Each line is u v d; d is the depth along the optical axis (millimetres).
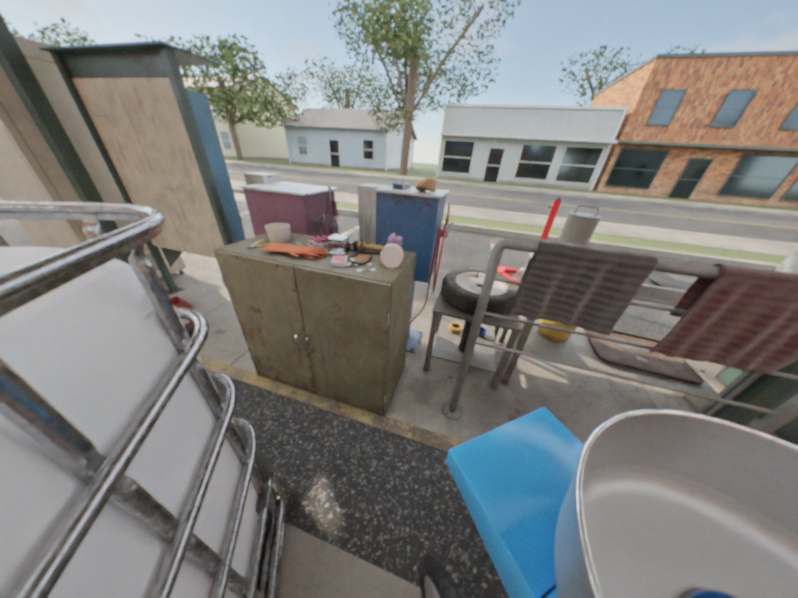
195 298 2344
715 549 376
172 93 1436
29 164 1670
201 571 475
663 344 900
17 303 214
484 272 1690
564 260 859
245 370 1630
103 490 270
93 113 1552
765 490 385
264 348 1420
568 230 1246
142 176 1822
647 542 378
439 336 1835
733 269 740
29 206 418
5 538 215
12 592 204
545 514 461
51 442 241
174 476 425
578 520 267
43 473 245
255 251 1162
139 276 374
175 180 1747
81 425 284
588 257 830
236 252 1137
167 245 2125
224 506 578
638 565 355
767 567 362
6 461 222
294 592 831
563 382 1711
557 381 1716
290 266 1052
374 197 1519
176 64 1362
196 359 494
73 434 253
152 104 1509
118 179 1891
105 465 286
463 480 515
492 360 1647
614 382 1741
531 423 622
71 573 262
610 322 916
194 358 452
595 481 437
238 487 630
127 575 324
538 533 436
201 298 2351
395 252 1050
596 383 1722
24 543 227
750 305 765
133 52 1396
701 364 1967
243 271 1155
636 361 1473
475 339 1144
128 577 325
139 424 330
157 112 1526
